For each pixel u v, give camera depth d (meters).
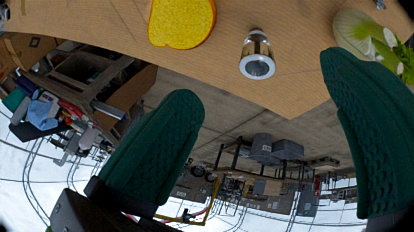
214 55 0.228
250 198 7.181
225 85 0.284
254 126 2.078
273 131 2.066
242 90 0.285
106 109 0.852
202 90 1.654
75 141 4.201
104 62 0.936
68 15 0.162
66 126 1.272
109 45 0.247
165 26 0.169
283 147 2.087
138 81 1.265
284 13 0.127
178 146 0.070
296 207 4.435
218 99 1.730
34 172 2.525
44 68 1.746
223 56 0.226
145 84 1.473
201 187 7.369
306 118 1.566
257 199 6.627
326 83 0.054
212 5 0.128
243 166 4.701
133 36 0.220
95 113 0.887
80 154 4.402
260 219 5.679
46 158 3.334
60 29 0.199
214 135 2.754
